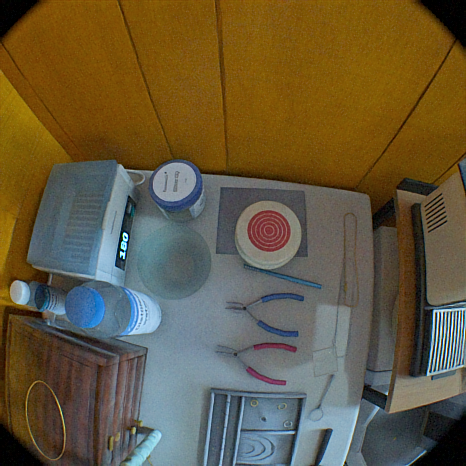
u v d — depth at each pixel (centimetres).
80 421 20.9
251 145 40.8
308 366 37.0
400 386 29.3
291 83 27.5
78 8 16.9
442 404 59.6
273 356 37.8
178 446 32.7
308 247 43.2
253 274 42.1
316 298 40.5
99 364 23.7
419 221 35.1
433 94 21.9
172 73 27.8
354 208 45.2
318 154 40.1
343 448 31.1
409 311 33.1
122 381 28.0
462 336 27.7
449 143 28.5
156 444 32.8
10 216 33.0
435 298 28.0
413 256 35.9
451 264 25.4
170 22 20.5
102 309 22.6
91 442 20.2
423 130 28.4
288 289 41.1
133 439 30.6
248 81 28.2
